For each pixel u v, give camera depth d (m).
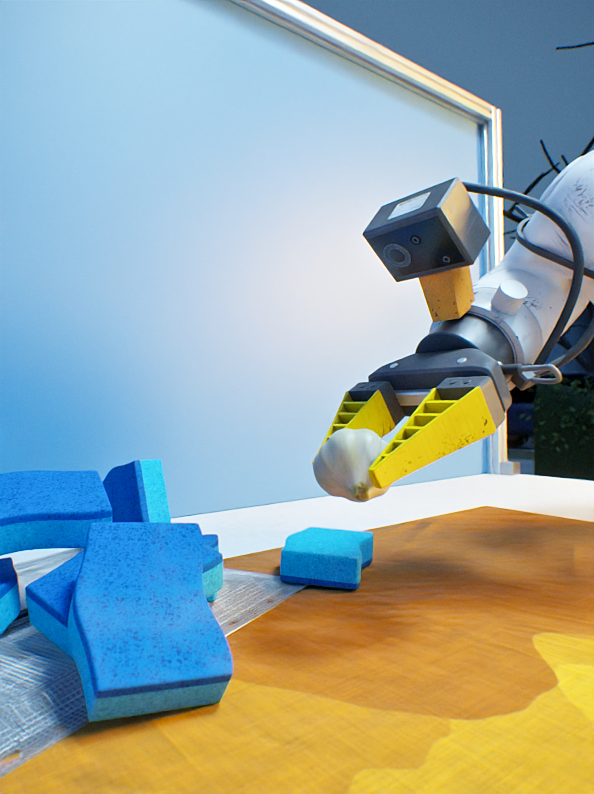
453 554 0.557
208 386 0.797
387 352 1.022
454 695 0.288
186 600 0.296
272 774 0.228
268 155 0.869
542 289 0.405
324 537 0.509
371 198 1.005
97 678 0.248
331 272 0.943
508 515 0.745
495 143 1.193
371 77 1.011
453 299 0.377
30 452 0.653
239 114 0.838
